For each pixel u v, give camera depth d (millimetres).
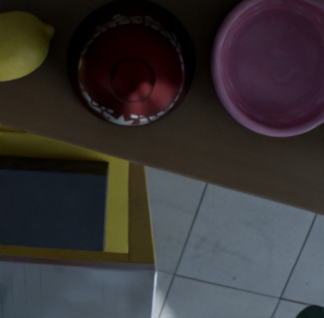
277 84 427
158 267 1357
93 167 991
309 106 430
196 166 451
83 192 952
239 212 1328
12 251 465
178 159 448
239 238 1348
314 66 424
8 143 1021
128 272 449
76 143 440
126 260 470
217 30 421
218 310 1405
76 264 450
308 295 1412
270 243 1358
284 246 1364
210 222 1331
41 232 969
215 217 1328
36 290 449
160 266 1356
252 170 455
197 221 1328
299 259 1378
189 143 445
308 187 463
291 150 453
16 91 424
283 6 407
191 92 434
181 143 445
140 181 713
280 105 432
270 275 1385
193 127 442
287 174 458
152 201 1306
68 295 452
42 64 419
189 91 433
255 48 418
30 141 1023
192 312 1401
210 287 1383
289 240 1360
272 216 1337
